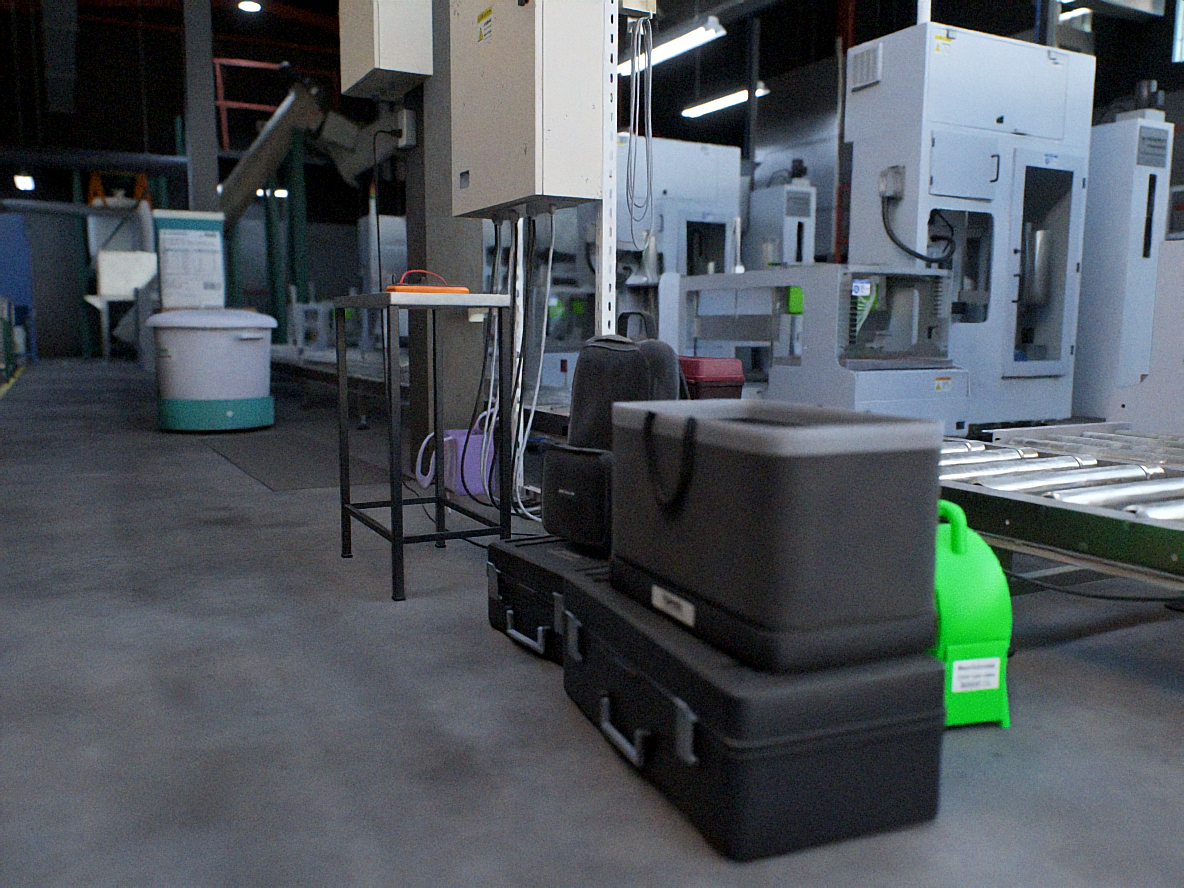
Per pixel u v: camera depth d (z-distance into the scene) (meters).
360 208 17.995
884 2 10.138
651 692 1.212
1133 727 1.427
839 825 1.090
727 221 7.114
